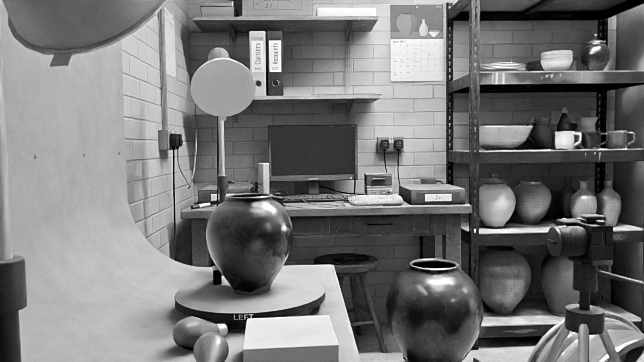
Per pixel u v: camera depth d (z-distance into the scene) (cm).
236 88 186.8
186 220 280.8
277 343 91.4
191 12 295.1
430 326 198.8
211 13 268.5
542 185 286.6
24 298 53.8
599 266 286.2
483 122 305.8
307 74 299.9
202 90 184.5
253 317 113.7
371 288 309.0
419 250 308.8
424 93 303.4
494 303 280.5
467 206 243.9
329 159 289.2
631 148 293.2
